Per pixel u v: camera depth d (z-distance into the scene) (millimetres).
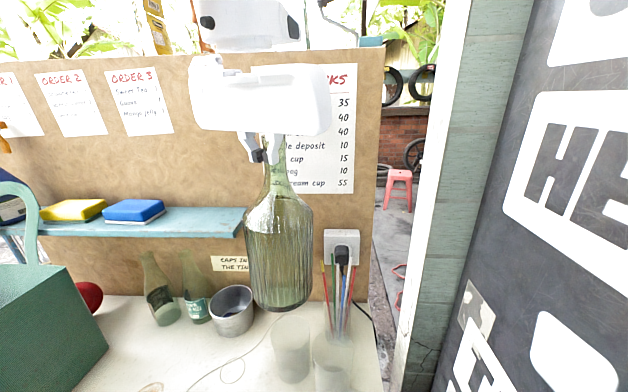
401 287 1737
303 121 258
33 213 471
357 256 551
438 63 583
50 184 562
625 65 272
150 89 464
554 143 360
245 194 541
